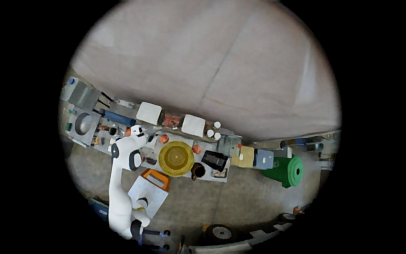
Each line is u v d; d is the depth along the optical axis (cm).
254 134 150.7
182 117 95.1
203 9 24.0
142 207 64.7
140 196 80.5
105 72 66.5
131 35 34.6
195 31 31.3
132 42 38.0
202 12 25.0
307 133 94.2
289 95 46.5
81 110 79.9
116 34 33.6
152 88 81.2
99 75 73.8
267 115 83.7
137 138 46.9
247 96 64.5
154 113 81.5
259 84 50.5
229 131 115.5
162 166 80.0
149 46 40.0
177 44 39.0
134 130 49.8
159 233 111.9
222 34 30.2
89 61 53.3
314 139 260.8
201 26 28.8
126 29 31.8
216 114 106.3
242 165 123.5
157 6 22.8
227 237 111.0
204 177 95.1
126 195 36.3
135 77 66.6
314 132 86.0
